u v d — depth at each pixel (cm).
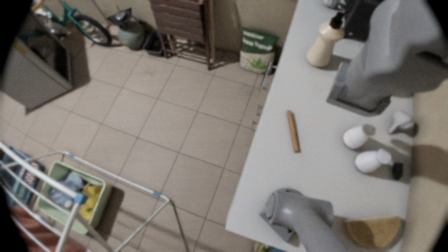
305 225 28.1
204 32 136.0
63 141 145.8
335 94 30.4
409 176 49.1
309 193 48.9
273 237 45.9
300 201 35.6
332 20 47.7
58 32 181.5
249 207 48.3
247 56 146.1
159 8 123.3
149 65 166.3
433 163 42.1
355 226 43.3
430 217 37.4
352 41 64.6
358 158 49.0
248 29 129.9
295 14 69.4
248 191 49.6
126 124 148.8
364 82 21.6
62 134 147.8
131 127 147.8
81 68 169.0
